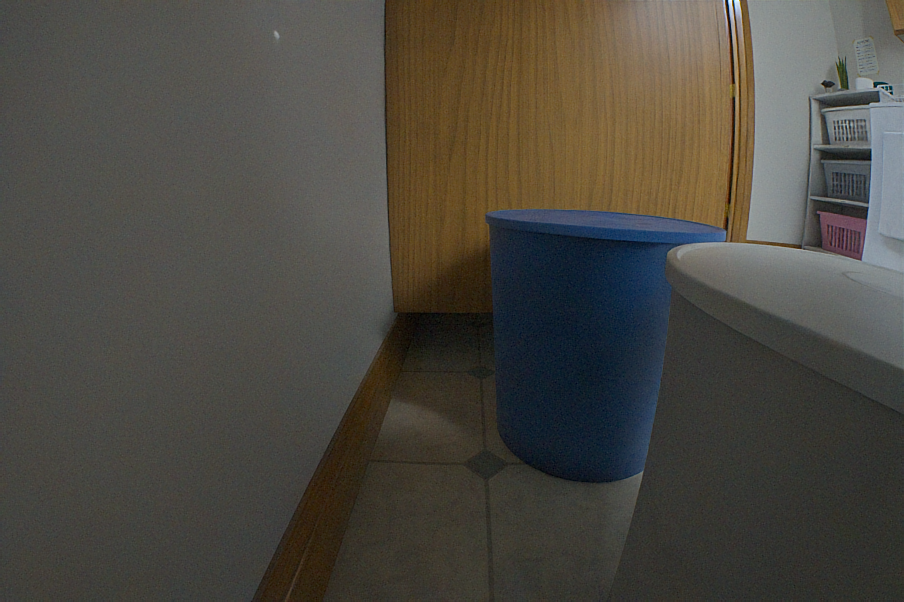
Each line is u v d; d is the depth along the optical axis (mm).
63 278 80
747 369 91
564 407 346
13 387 58
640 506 175
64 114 70
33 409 65
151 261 121
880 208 1037
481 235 570
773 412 80
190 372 145
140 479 107
